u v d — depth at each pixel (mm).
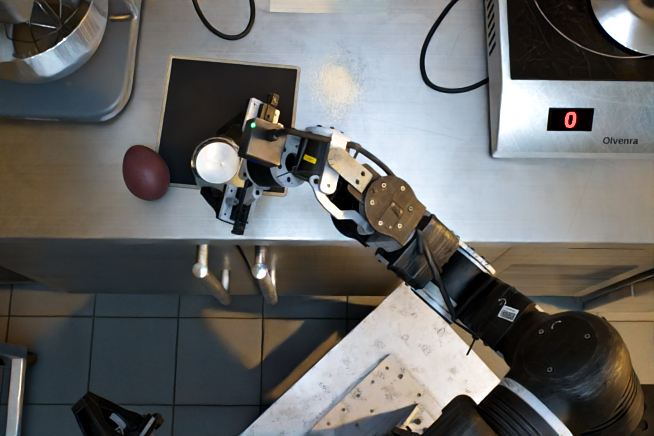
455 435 688
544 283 1636
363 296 1956
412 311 1479
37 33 1118
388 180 882
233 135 1029
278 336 1929
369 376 1439
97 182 1110
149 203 1104
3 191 1105
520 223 1105
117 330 1927
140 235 1093
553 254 1326
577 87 1061
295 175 902
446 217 1106
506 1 1087
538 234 1102
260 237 1095
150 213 1101
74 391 1890
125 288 1728
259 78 1149
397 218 883
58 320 1931
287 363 1914
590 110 1070
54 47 958
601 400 712
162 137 1125
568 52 1067
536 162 1127
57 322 1930
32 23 1088
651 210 1113
